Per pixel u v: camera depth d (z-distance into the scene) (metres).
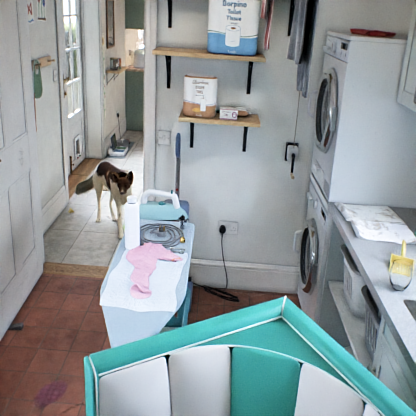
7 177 2.934
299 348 1.326
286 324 1.424
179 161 3.297
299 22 1.409
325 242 2.853
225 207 3.480
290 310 1.443
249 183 3.414
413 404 1.586
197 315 3.325
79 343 2.977
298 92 3.198
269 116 3.257
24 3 3.079
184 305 3.117
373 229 2.414
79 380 2.690
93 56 5.999
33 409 2.481
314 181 3.185
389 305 1.799
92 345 2.968
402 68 2.491
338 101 2.662
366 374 1.205
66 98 5.481
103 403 1.182
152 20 3.069
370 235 2.350
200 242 3.577
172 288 1.910
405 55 2.460
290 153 3.246
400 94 2.499
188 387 1.253
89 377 1.174
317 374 1.234
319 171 3.040
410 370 1.535
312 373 1.242
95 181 4.418
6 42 2.846
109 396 1.182
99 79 6.087
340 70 2.656
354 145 2.659
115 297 1.827
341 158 2.686
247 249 3.580
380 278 1.982
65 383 2.662
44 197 4.334
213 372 1.274
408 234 2.353
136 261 2.082
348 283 2.627
